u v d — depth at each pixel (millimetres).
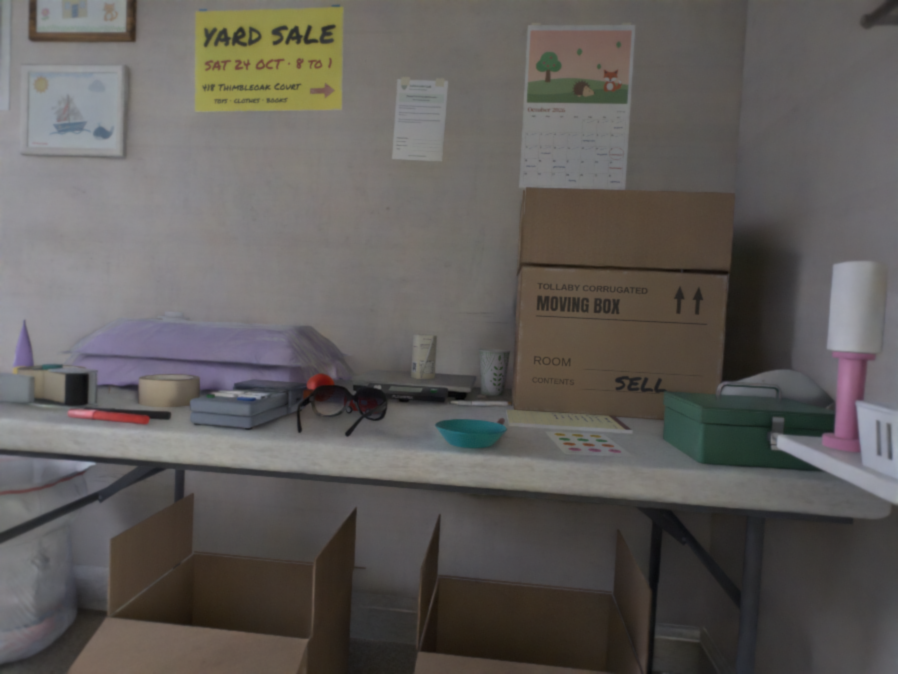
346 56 1563
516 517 1560
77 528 1695
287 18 1574
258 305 1614
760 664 1196
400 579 1599
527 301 1165
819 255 1054
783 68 1238
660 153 1488
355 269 1582
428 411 1110
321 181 1583
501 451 811
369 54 1557
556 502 1547
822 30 1086
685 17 1470
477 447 820
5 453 893
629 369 1149
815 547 1015
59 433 841
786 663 1092
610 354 1152
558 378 1164
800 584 1058
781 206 1213
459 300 1555
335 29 1562
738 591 911
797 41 1182
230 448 815
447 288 1557
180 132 1620
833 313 659
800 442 680
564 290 1157
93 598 1683
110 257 1655
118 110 1618
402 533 1594
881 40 907
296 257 1598
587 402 1160
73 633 1559
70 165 1657
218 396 913
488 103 1529
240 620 1409
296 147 1587
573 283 1154
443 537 1583
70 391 957
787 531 1115
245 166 1604
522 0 1510
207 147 1613
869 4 943
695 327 1133
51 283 1676
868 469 561
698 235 1122
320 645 1146
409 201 1560
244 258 1613
